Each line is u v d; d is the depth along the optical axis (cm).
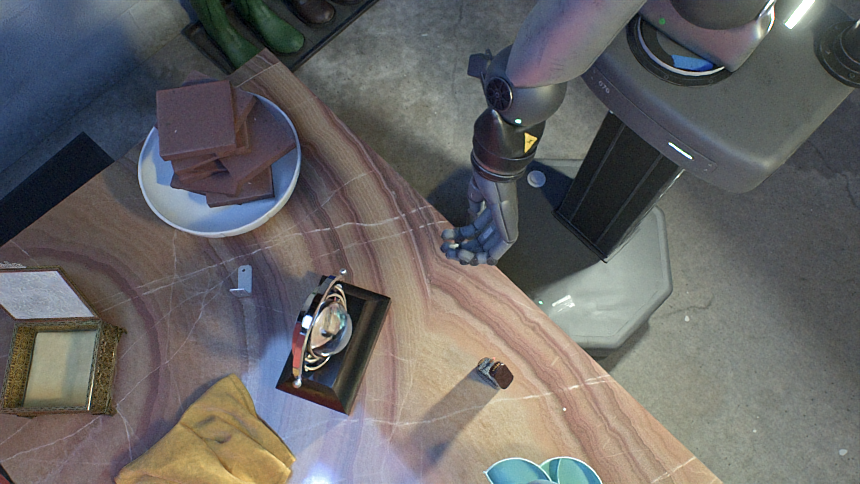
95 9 181.6
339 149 109.0
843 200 188.1
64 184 192.7
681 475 90.5
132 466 88.6
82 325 93.7
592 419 93.3
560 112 199.5
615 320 151.0
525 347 97.0
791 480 162.0
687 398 169.3
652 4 71.7
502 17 212.1
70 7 175.2
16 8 163.9
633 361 172.8
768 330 175.2
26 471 91.8
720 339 174.5
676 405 168.7
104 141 198.0
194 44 210.0
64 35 179.7
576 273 155.1
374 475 91.0
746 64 72.4
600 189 134.9
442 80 204.0
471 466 91.3
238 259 102.4
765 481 162.0
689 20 65.3
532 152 62.7
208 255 102.7
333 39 210.0
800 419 167.1
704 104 70.7
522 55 53.2
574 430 92.8
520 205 161.4
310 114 111.4
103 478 91.4
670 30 72.4
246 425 92.1
